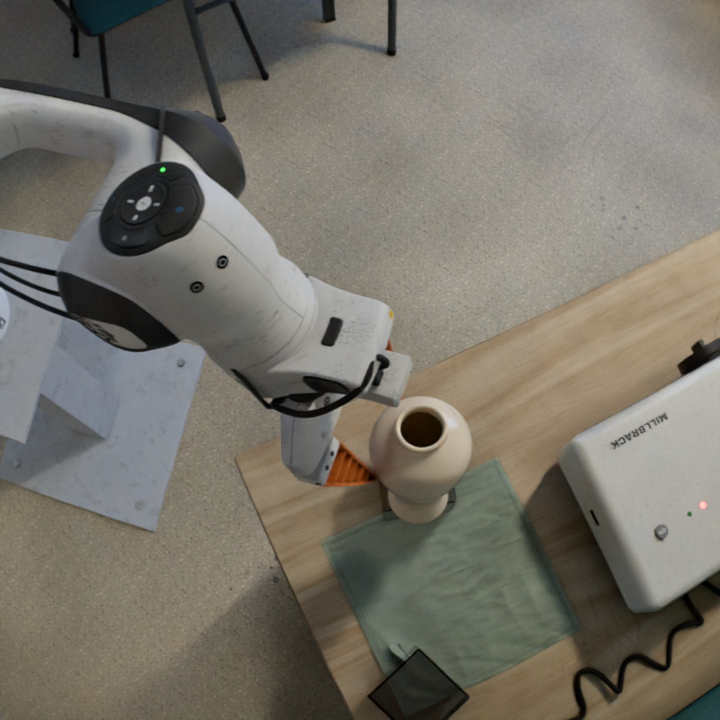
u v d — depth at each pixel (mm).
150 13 2228
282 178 2020
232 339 508
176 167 466
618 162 2013
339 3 2204
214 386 1859
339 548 898
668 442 822
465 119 2061
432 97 2085
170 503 1778
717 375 842
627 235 1947
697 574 776
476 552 891
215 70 2139
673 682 831
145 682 1652
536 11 2183
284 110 2086
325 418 616
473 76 2105
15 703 1626
